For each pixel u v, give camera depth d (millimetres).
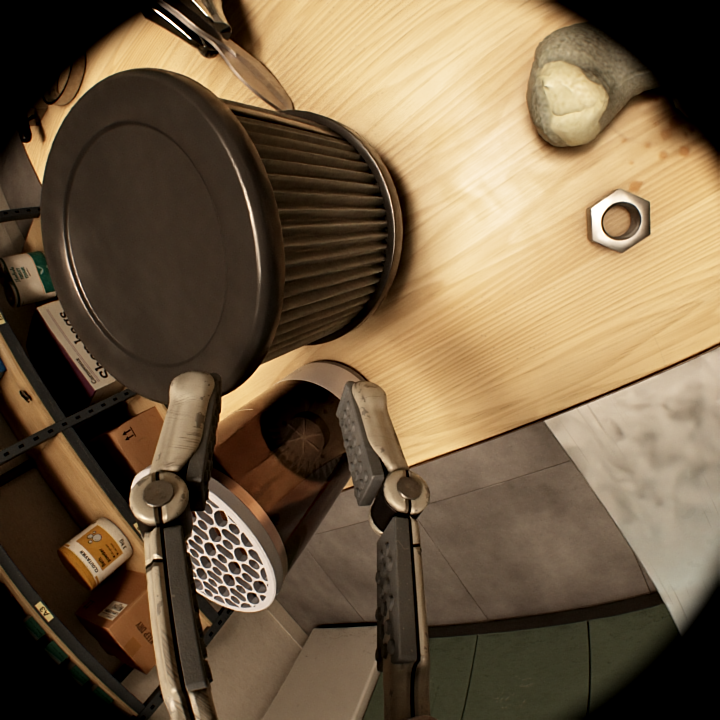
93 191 132
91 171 128
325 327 192
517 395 254
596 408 346
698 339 197
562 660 981
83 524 1306
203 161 106
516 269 225
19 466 1244
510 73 186
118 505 1139
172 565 64
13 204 1580
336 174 160
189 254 124
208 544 180
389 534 84
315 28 213
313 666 1514
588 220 194
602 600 1121
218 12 191
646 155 175
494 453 1082
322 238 146
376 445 98
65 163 129
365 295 217
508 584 1244
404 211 238
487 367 255
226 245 114
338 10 203
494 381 256
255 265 110
